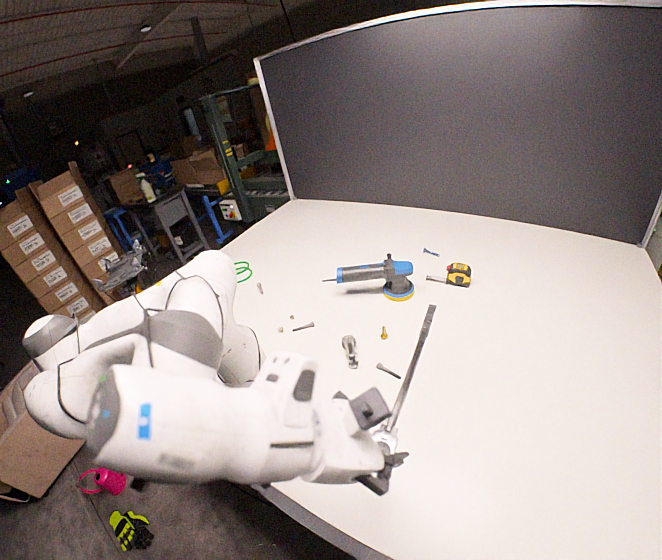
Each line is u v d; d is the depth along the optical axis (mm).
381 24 894
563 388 541
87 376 303
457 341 723
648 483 326
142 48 8497
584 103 704
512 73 784
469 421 550
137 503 1094
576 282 783
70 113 7628
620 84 594
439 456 508
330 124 1325
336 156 1433
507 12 655
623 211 821
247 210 2141
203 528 1000
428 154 1174
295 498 492
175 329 264
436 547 377
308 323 885
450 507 426
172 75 10547
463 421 553
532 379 583
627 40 502
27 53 4463
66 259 1758
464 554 355
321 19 7638
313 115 1337
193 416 175
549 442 463
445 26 792
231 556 899
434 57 891
